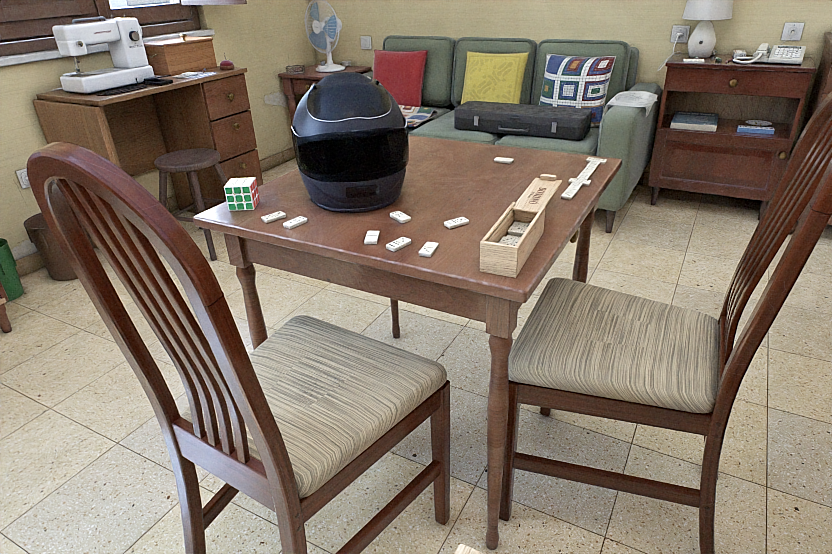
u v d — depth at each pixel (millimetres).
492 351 1048
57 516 1442
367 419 1041
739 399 1735
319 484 946
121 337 903
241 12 3434
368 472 1533
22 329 2221
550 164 1460
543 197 1119
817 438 1585
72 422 1746
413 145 1657
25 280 2582
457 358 1962
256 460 940
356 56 3942
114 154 2456
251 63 3585
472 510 1415
